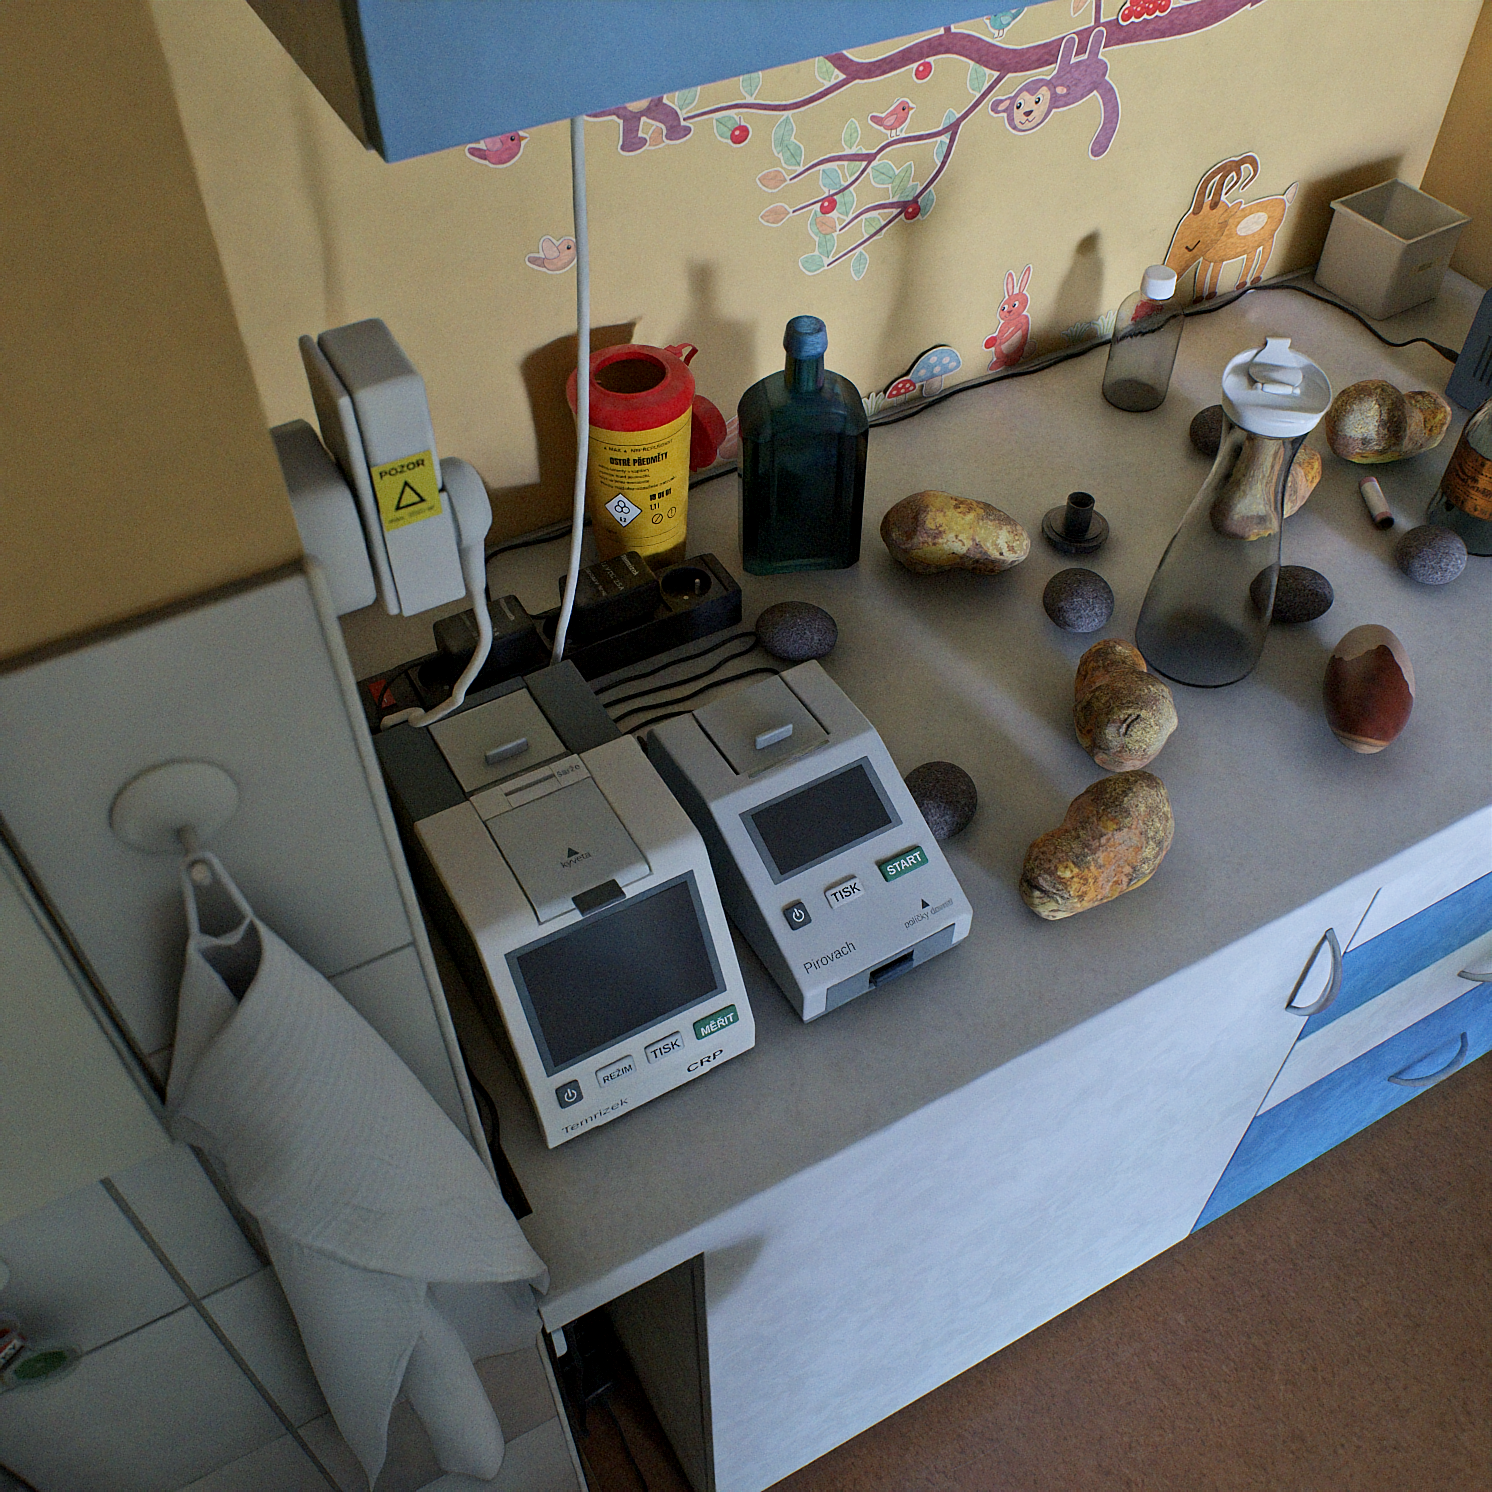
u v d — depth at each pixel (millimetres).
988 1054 946
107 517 412
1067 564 1260
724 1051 926
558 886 847
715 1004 906
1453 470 1244
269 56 920
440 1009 636
